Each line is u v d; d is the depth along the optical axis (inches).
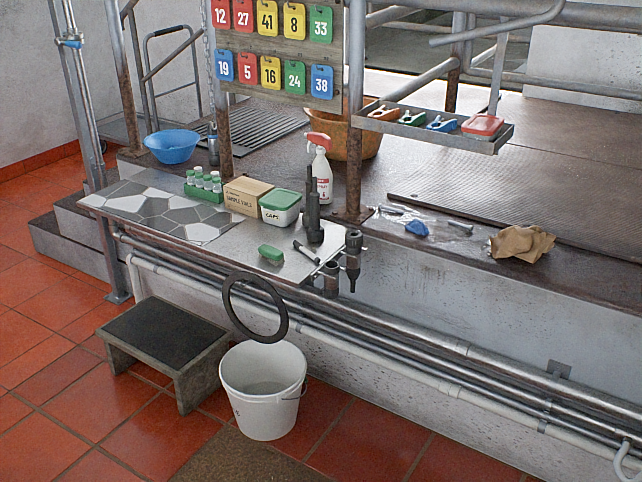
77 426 88.88
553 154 96.20
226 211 83.34
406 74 138.39
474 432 83.16
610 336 65.83
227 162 89.54
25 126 161.99
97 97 178.57
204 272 97.16
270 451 84.64
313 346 93.86
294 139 104.87
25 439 86.92
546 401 71.81
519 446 79.82
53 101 166.91
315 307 89.70
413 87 85.00
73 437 87.13
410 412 88.40
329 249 74.55
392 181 90.02
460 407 82.54
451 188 86.17
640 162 93.17
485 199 83.14
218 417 90.08
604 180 87.86
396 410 89.87
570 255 72.03
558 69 116.89
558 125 107.26
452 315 76.39
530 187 86.16
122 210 83.69
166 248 103.21
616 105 114.07
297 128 108.81
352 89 72.09
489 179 88.58
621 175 89.24
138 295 111.09
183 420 89.61
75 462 83.51
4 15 149.35
